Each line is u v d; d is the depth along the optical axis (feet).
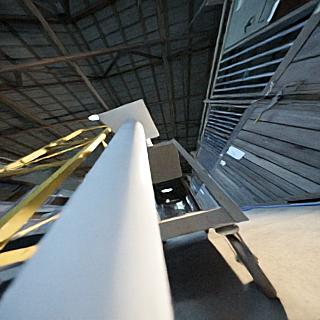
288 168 2.832
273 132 2.844
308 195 2.625
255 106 3.012
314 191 2.489
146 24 6.961
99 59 8.810
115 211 0.233
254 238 1.303
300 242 0.957
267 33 2.752
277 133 2.762
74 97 9.993
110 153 0.470
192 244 1.674
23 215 0.670
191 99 11.306
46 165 1.253
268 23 2.243
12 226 0.611
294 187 2.873
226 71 8.827
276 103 2.512
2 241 0.561
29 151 11.452
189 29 6.960
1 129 9.168
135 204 0.275
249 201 5.228
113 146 0.543
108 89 10.952
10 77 7.532
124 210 0.244
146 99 11.682
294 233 1.166
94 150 2.374
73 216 0.216
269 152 3.155
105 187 0.285
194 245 1.602
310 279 0.571
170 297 0.692
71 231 0.189
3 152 10.368
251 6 2.391
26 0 3.860
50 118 10.299
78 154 1.364
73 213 0.223
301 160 2.499
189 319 0.520
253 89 10.017
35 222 5.932
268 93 2.720
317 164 2.263
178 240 2.159
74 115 11.027
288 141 2.600
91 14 6.711
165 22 6.776
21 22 6.303
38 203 0.763
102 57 8.677
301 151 2.435
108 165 0.380
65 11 6.224
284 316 0.436
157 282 0.183
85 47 8.203
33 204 0.735
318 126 2.044
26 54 7.201
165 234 0.697
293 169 2.730
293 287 0.550
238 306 0.524
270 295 0.501
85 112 11.406
